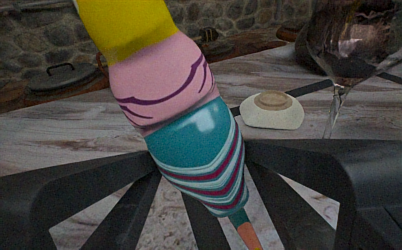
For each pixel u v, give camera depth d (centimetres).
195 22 157.9
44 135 40.0
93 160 7.0
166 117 7.8
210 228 21.7
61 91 94.2
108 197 26.4
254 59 61.3
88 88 98.2
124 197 8.4
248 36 160.8
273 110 33.9
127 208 7.9
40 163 33.4
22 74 134.8
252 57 62.9
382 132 30.5
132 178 7.5
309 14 192.0
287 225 6.7
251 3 165.3
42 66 136.5
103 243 6.8
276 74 51.0
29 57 130.4
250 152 9.6
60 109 48.4
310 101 39.4
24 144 38.3
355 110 35.6
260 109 34.6
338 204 22.3
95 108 46.9
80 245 21.8
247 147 10.0
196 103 8.1
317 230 6.5
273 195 7.8
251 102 37.0
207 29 149.1
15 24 120.7
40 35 127.7
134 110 7.8
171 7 146.0
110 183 6.1
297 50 49.2
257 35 160.3
